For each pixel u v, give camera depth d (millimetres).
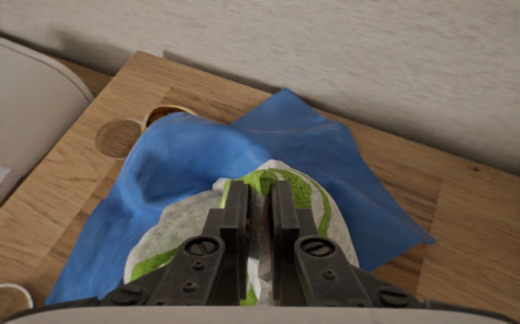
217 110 423
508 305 328
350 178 380
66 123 509
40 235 349
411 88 364
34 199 367
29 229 352
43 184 375
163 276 78
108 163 388
